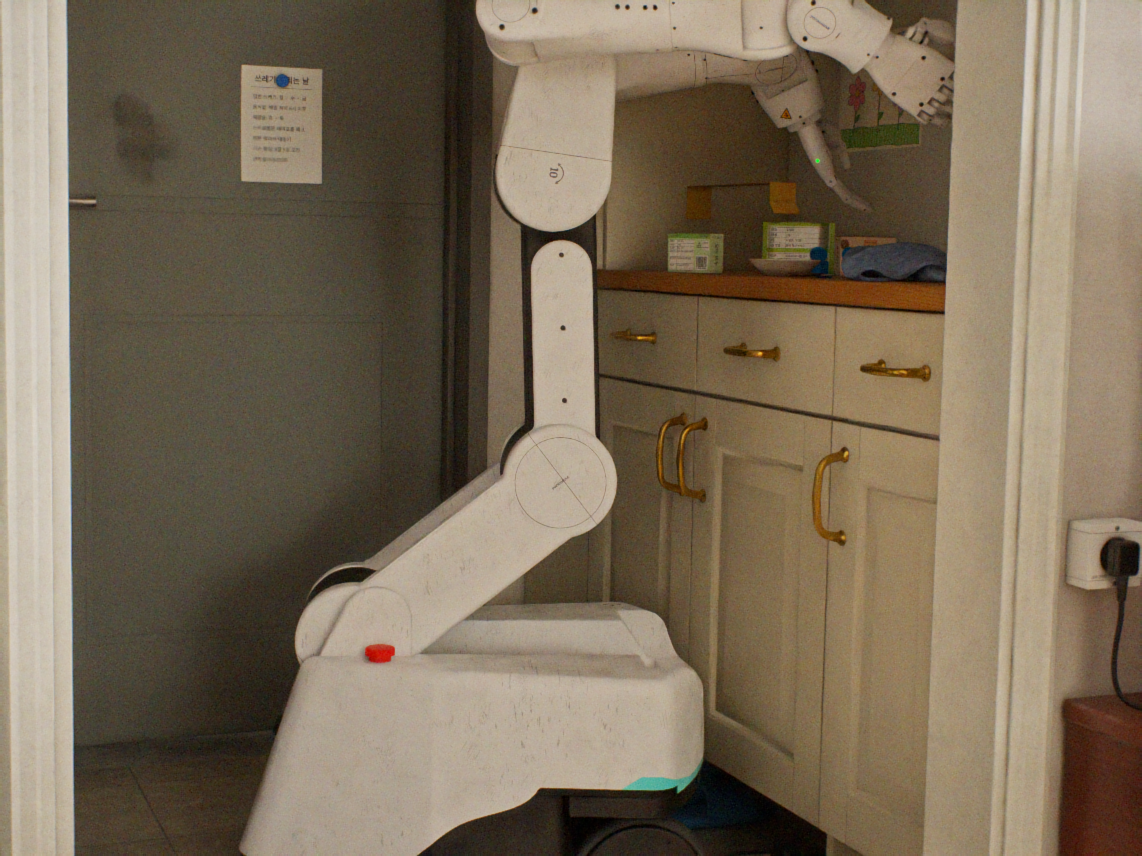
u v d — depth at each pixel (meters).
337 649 2.428
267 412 3.349
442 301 3.455
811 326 2.413
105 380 3.232
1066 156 1.868
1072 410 1.926
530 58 2.216
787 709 2.506
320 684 2.392
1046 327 1.883
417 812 2.328
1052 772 1.964
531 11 2.149
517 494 2.451
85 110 3.172
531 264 2.466
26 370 1.501
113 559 3.270
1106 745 1.894
